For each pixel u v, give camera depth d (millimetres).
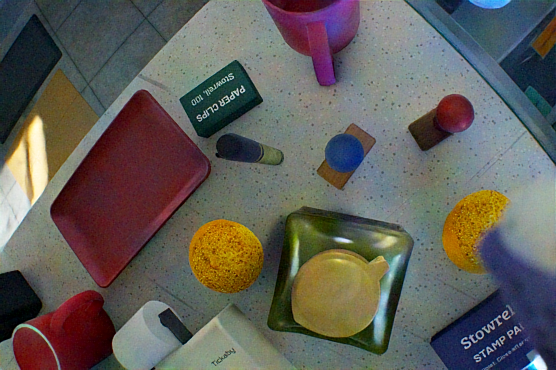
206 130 343
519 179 295
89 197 397
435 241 314
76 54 1524
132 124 381
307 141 343
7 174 1630
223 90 340
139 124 382
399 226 306
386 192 325
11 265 439
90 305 378
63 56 1544
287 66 348
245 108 343
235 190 359
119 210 387
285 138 348
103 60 1483
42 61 1570
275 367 311
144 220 379
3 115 1635
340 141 266
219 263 323
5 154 1636
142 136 381
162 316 323
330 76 278
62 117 1530
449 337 294
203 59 369
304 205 343
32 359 311
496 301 285
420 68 318
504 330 282
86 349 339
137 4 1448
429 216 315
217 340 303
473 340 289
